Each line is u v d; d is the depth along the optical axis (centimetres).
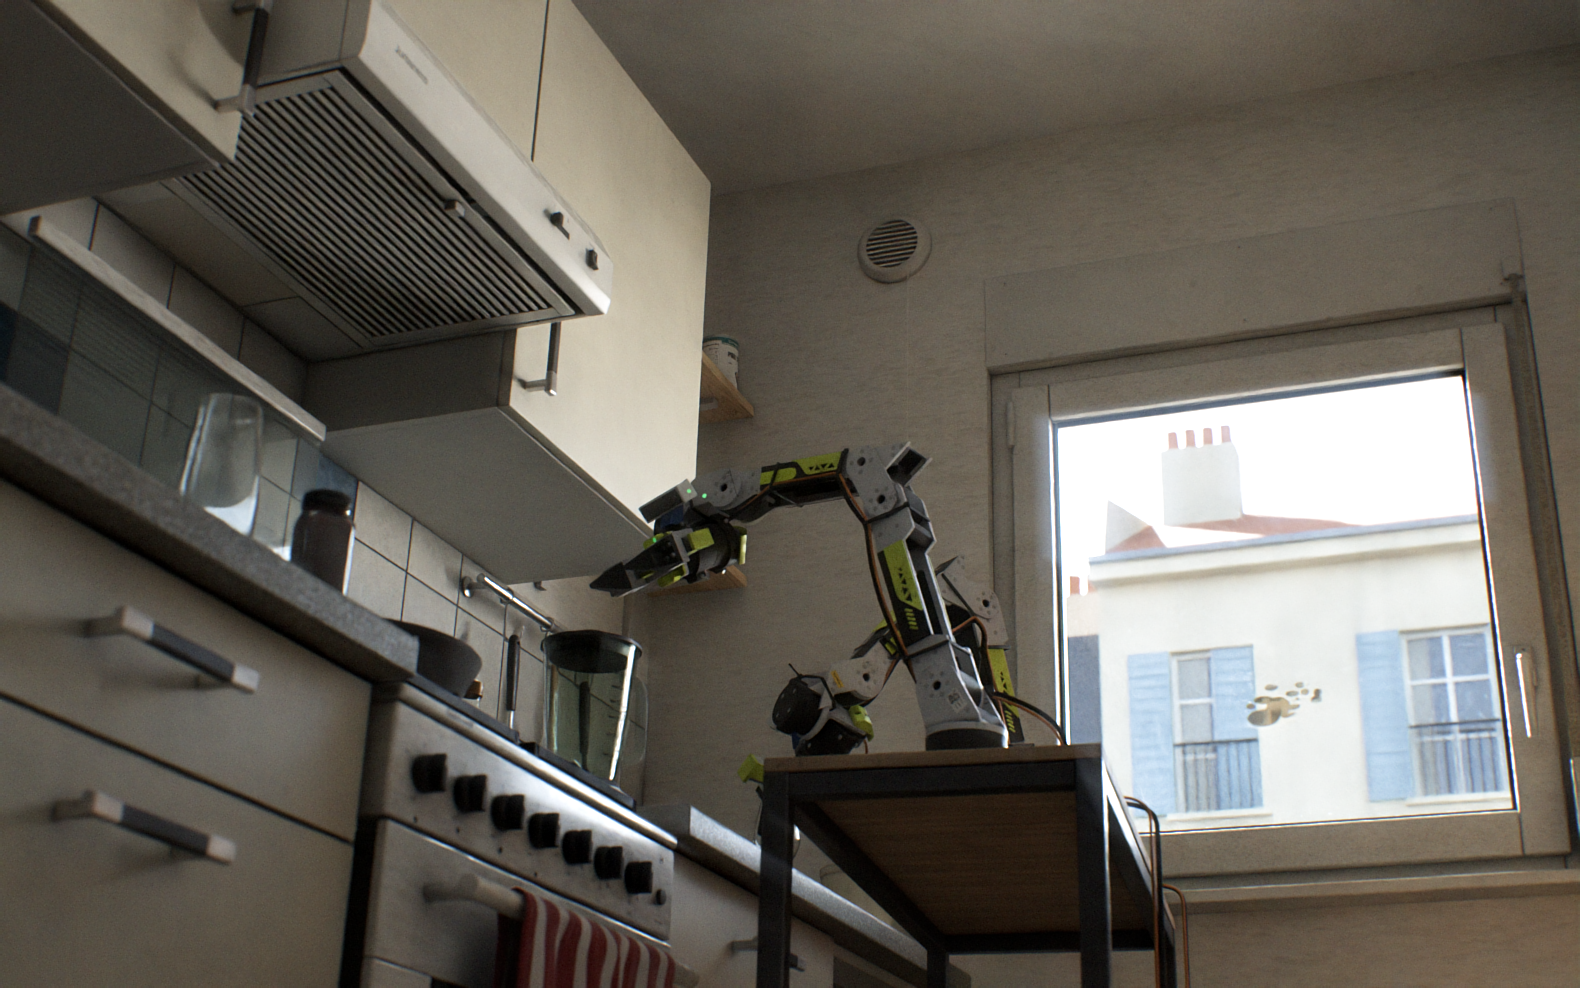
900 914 259.6
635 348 296.5
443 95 220.0
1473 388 330.9
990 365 364.7
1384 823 308.4
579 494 282.6
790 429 375.7
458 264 244.7
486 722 192.5
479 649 306.2
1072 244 369.4
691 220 324.2
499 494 283.4
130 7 190.8
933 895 260.7
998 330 366.9
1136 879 236.7
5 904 127.3
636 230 302.2
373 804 168.1
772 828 203.5
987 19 347.9
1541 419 326.9
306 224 236.6
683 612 368.4
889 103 372.4
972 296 372.8
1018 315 366.7
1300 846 311.7
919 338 373.4
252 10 207.3
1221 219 360.2
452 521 293.3
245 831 152.5
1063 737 225.6
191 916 145.0
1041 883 252.3
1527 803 301.8
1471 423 331.3
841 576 359.5
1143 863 237.8
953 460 360.6
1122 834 216.1
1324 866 309.3
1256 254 354.0
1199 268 357.0
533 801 192.2
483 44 261.2
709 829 228.1
